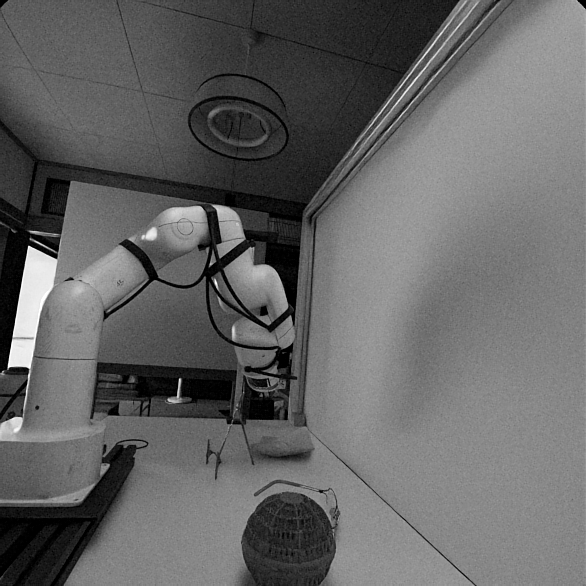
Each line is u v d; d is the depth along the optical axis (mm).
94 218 1852
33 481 384
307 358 1110
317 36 1547
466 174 456
